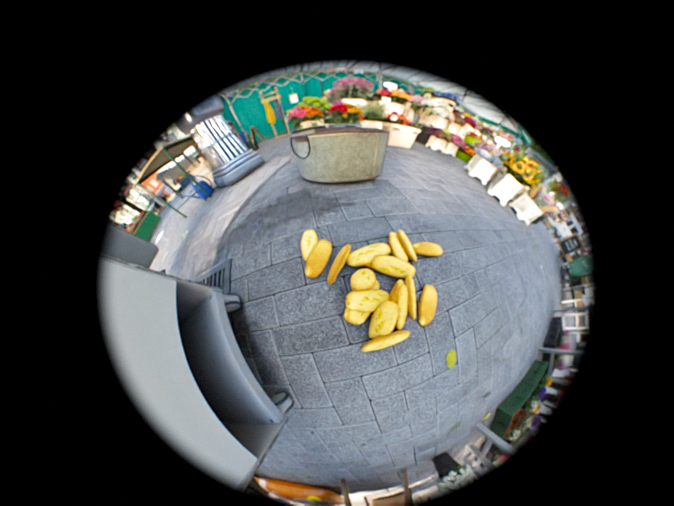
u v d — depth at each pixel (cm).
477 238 36.8
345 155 27.9
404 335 25.0
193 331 18.4
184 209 70.1
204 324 19.0
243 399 14.6
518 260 33.9
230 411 12.8
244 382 15.9
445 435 15.5
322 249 32.0
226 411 12.6
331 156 28.2
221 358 17.0
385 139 23.0
